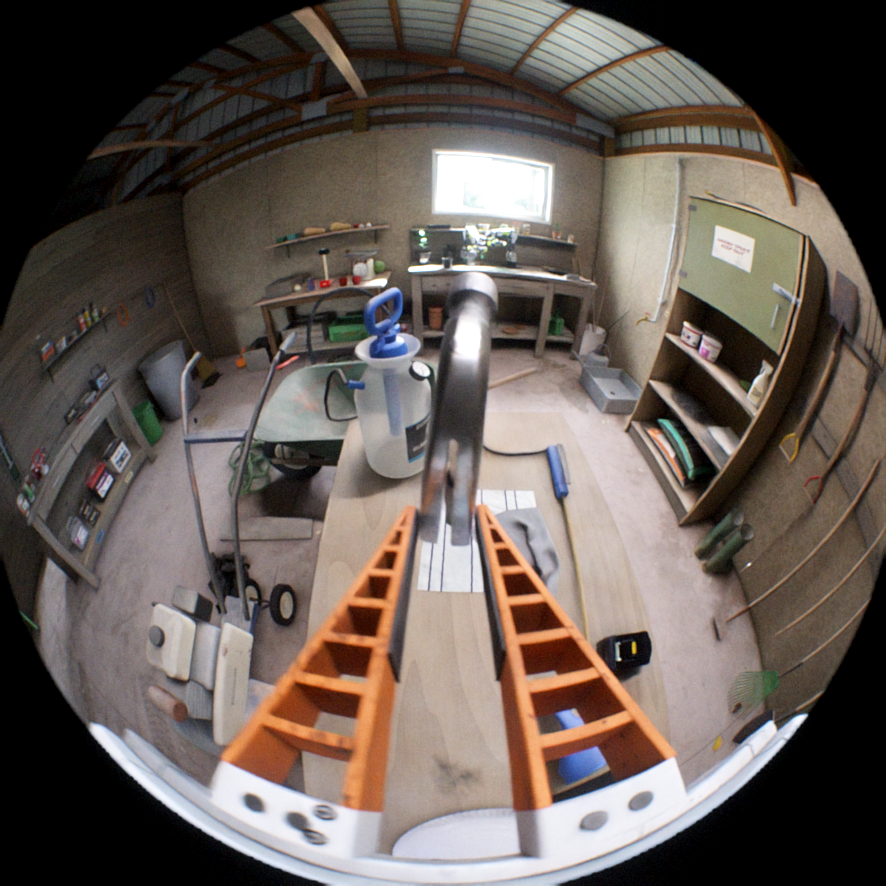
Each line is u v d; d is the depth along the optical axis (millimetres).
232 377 2727
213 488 1597
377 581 77
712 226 750
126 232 944
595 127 1447
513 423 903
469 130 1682
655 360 1616
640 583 1178
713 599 992
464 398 101
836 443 360
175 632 417
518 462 782
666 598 1083
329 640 51
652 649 384
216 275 2434
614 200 1935
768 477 917
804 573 467
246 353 2646
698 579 1114
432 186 2155
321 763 240
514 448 822
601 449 1921
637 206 1650
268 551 1321
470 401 101
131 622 742
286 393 1431
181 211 1638
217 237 2104
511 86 1205
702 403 1520
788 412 746
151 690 244
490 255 2687
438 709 352
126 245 1039
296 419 1387
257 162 1591
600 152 1751
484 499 692
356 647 51
